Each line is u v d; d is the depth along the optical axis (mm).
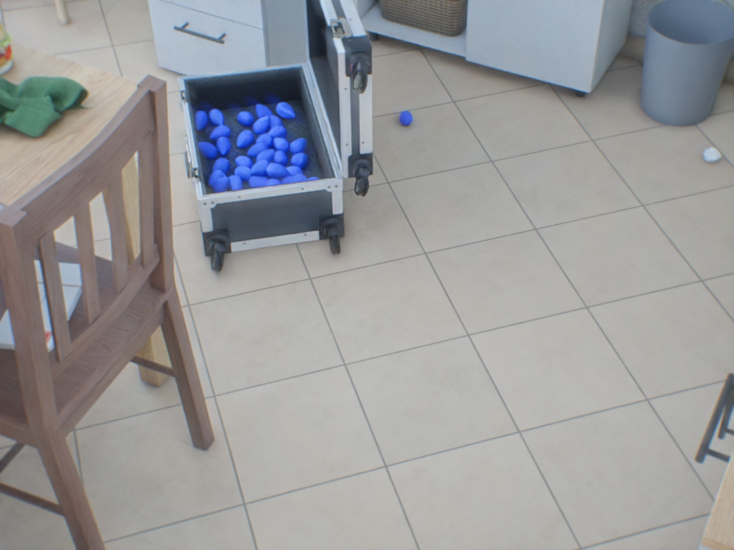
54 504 2174
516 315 2825
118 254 1996
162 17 3487
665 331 2783
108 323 2041
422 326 2799
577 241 3026
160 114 1952
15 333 1829
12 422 2008
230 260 2980
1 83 2114
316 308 2848
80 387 2053
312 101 3181
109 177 1844
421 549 2339
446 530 2371
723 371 2689
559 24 3327
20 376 1903
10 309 1792
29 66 2265
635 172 3238
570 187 3192
